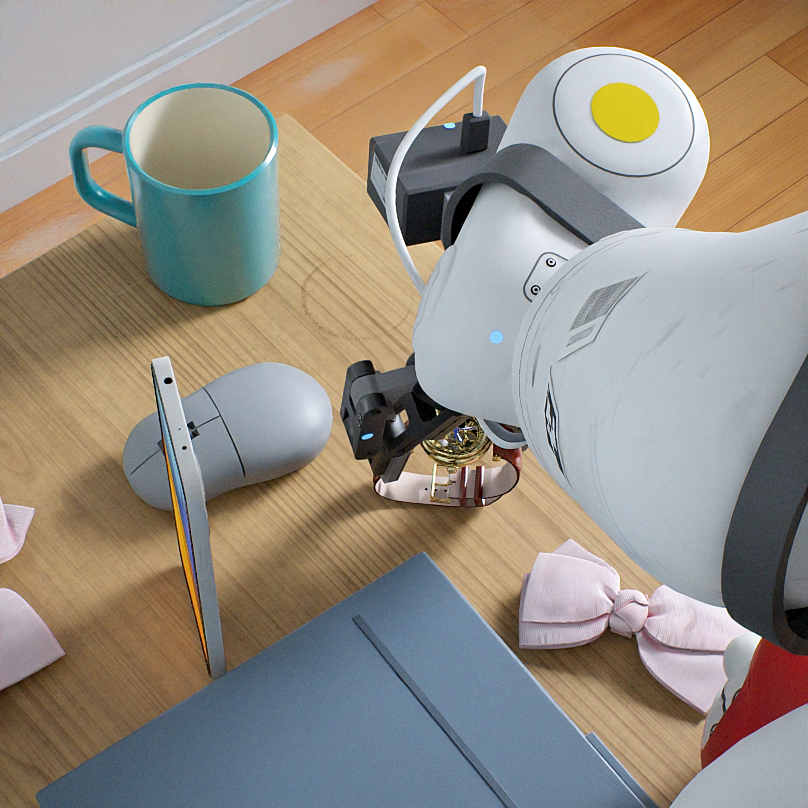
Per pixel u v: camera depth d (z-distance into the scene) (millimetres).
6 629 905
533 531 961
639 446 397
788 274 398
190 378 1017
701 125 697
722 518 392
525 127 689
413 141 863
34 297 1049
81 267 1062
